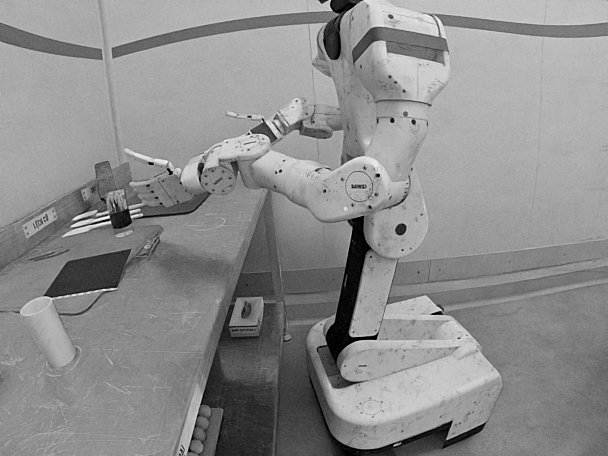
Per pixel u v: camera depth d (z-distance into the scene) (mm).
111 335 439
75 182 1138
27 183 865
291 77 1379
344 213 558
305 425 1232
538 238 1692
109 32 1248
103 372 367
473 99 1407
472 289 1807
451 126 1461
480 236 1681
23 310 347
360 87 691
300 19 1276
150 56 1313
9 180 791
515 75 1348
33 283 586
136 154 710
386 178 512
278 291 1615
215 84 1382
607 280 1815
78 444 266
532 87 1366
